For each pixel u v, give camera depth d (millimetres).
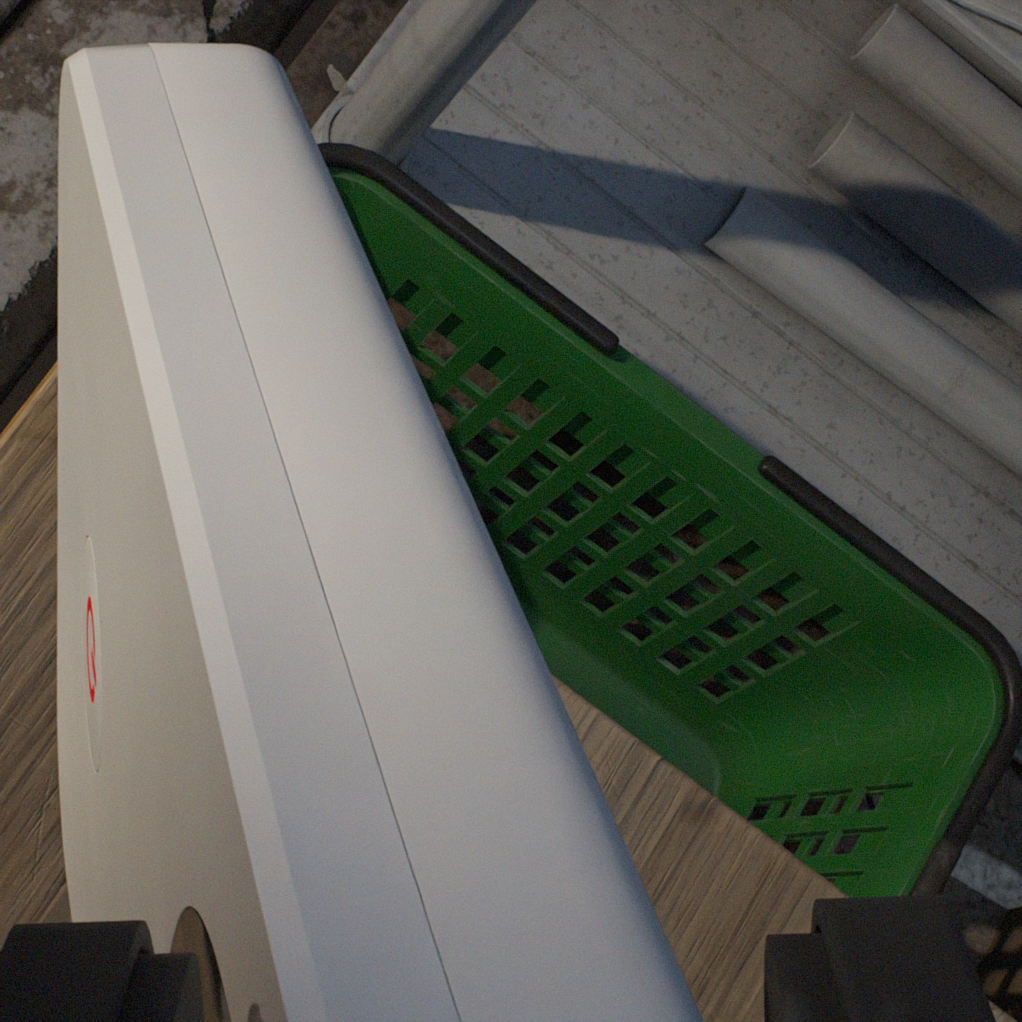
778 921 537
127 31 1340
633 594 1254
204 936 121
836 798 1225
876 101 1382
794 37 1373
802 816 1230
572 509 1362
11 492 503
